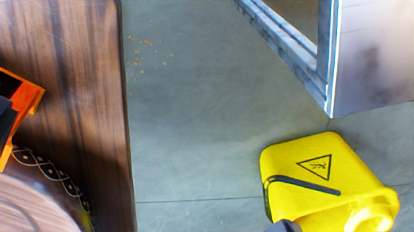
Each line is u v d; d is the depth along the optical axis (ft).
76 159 1.302
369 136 4.903
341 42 1.034
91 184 1.394
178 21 3.468
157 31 3.501
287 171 4.154
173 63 3.750
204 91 4.027
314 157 4.262
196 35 3.589
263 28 2.025
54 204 1.112
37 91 1.068
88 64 1.073
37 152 1.255
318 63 1.243
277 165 4.300
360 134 4.847
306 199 3.696
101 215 1.521
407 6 0.985
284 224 0.308
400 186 5.834
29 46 1.005
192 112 4.185
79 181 1.375
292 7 3.539
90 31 1.009
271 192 4.164
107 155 1.311
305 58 1.406
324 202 3.599
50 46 1.017
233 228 5.785
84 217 1.237
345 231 3.834
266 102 4.251
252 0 2.365
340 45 1.040
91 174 1.360
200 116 4.239
